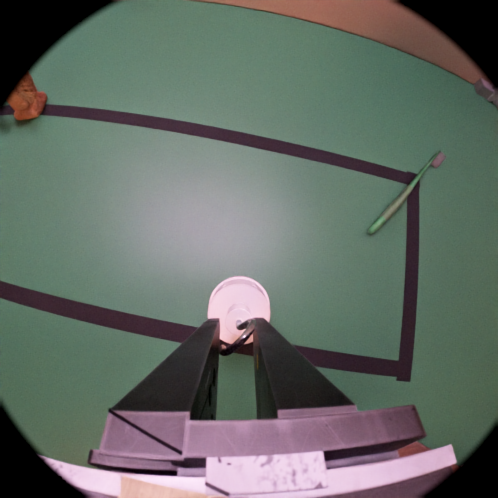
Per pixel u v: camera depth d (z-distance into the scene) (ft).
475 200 1.137
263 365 0.287
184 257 0.935
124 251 0.916
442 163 1.157
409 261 1.026
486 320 1.014
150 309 0.885
